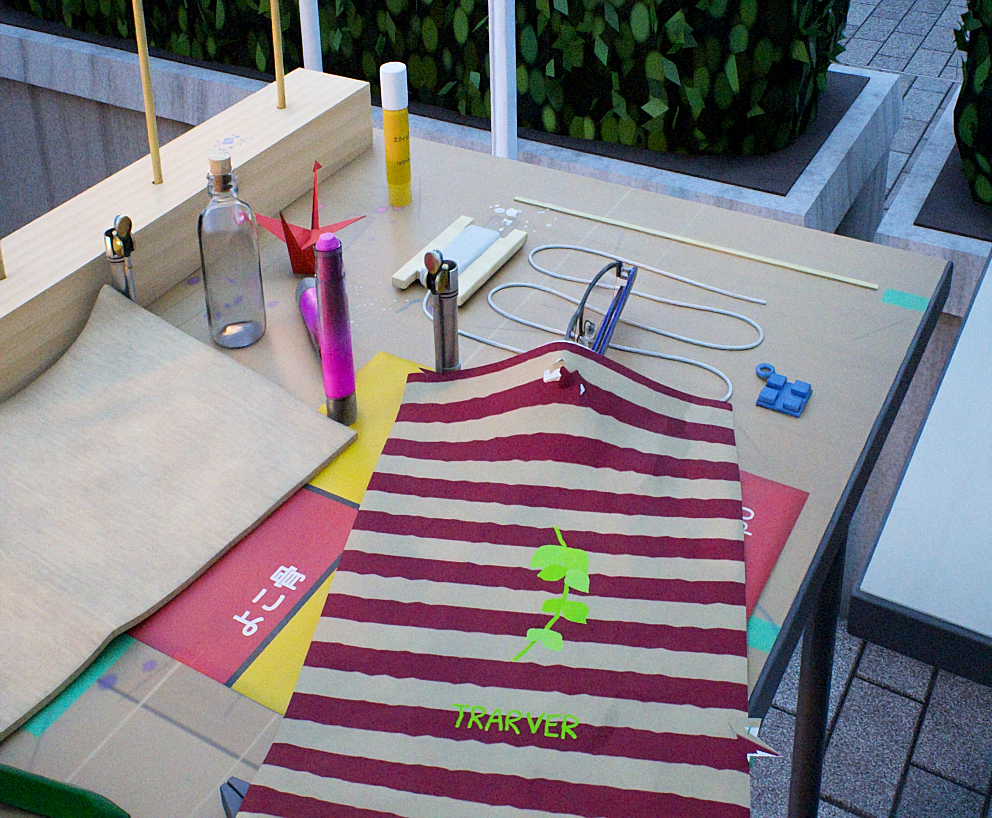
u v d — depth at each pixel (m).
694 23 1.640
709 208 0.979
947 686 1.653
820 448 0.724
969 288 1.496
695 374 0.791
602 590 0.631
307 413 0.756
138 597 0.633
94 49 2.186
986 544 0.653
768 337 0.823
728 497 0.686
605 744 0.552
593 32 1.710
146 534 0.674
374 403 0.776
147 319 0.820
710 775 0.537
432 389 0.771
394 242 0.950
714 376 0.788
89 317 0.823
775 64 1.619
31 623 0.618
